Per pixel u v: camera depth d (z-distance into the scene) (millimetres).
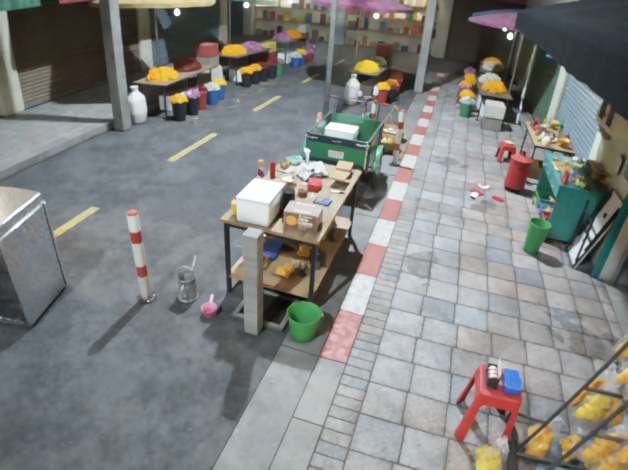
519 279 4445
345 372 3290
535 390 3205
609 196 4530
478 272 4511
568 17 3073
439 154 7428
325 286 4164
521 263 4707
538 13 3909
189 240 4686
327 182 4294
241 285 4098
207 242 4675
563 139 5995
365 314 3864
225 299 3914
